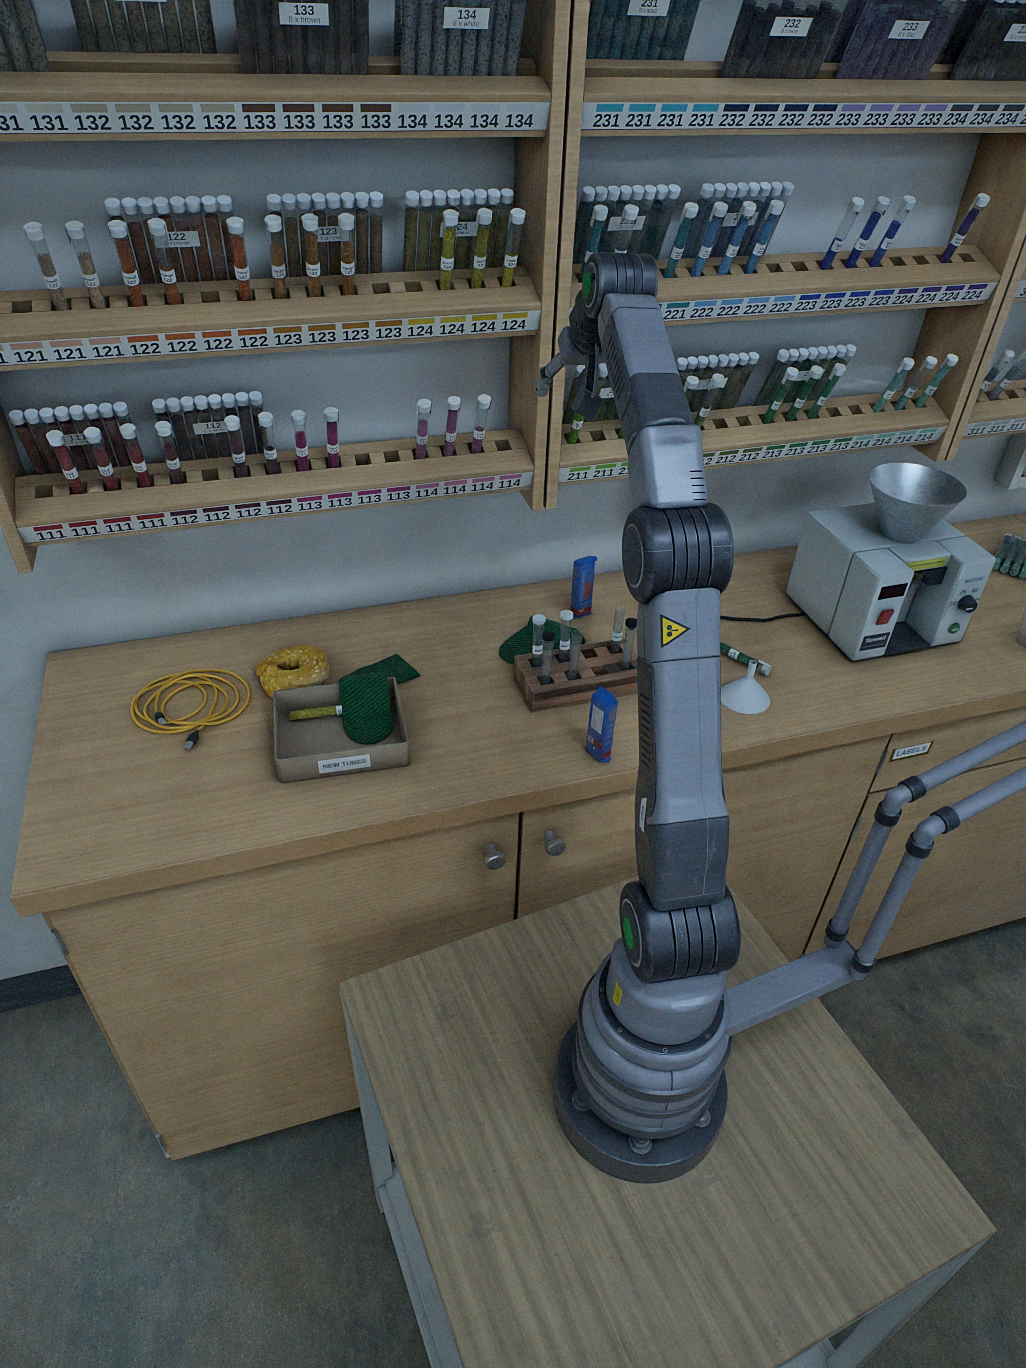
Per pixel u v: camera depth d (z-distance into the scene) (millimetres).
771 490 1664
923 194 1373
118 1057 1364
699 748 776
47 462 1168
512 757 1270
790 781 1419
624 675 1360
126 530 1195
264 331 1085
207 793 1196
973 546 1433
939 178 1365
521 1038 1127
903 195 1364
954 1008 1988
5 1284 1519
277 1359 1451
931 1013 1976
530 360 1246
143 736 1277
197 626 1475
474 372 1332
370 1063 1095
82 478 1183
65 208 1056
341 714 1315
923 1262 946
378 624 1509
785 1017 1162
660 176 1239
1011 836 1768
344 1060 1533
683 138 1217
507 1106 1059
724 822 789
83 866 1094
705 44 1154
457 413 1365
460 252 1158
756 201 1222
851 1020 1956
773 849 1530
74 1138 1708
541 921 1265
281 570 1458
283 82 950
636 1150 979
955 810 844
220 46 1006
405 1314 1505
